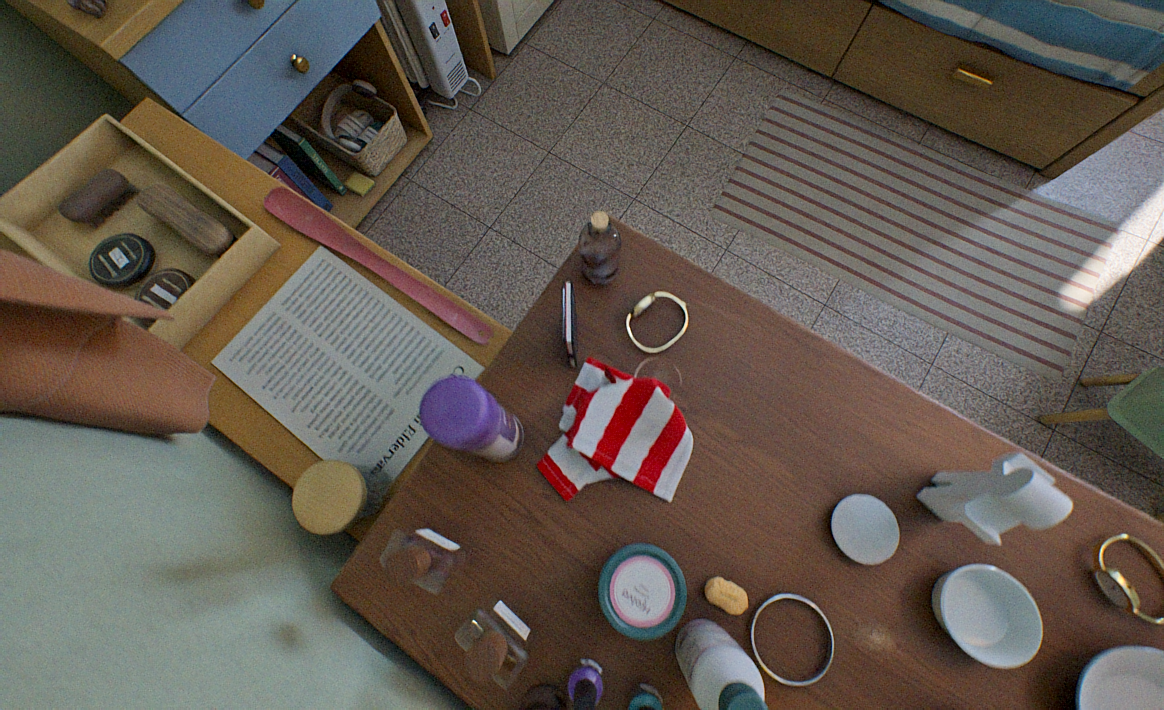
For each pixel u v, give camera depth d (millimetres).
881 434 475
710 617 440
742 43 1662
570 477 472
